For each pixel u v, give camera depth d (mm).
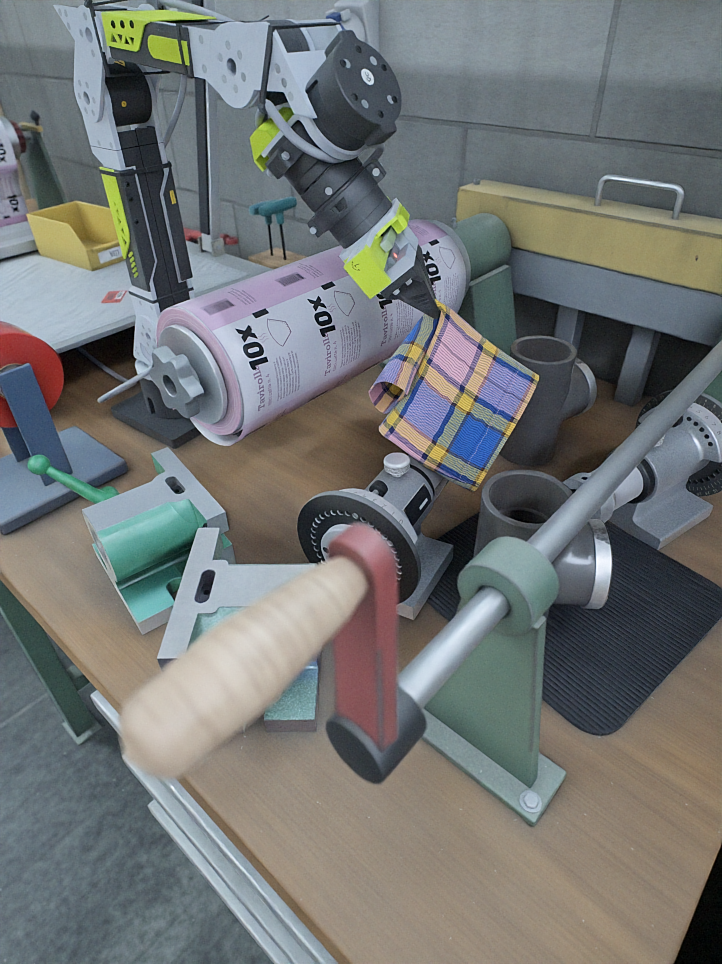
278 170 486
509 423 586
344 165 491
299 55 452
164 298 750
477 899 406
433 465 602
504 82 848
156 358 562
